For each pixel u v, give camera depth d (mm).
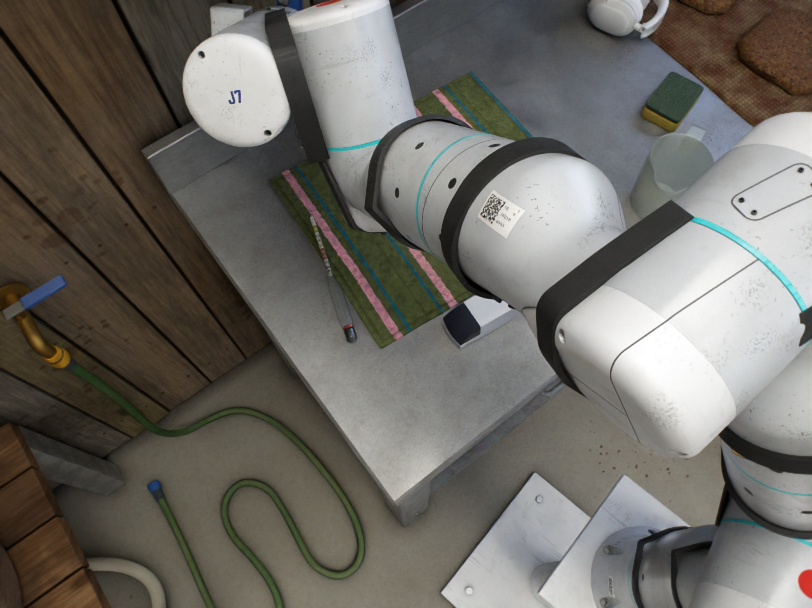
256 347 1776
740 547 568
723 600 550
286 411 1771
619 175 1057
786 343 301
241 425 1757
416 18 1110
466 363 929
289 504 1670
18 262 1006
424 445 882
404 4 1086
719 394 293
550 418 1751
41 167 900
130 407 1348
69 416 1437
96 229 1057
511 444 1724
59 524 1181
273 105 557
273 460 1717
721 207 313
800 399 367
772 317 294
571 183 379
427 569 1601
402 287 976
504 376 920
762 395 379
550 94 1129
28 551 1162
